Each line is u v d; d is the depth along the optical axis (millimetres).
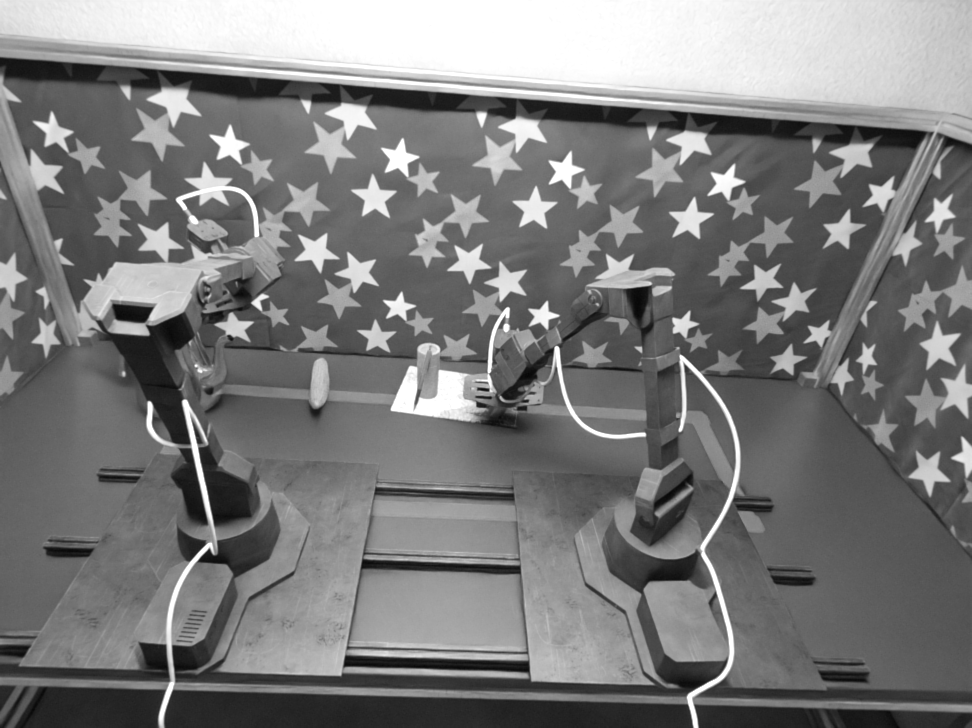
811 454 1202
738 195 1187
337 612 803
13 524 914
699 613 781
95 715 1386
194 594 749
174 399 640
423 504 1011
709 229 1226
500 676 774
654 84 1112
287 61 1017
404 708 1451
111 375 1244
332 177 1161
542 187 1174
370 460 1091
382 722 1420
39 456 1037
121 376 1244
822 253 1258
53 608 805
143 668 713
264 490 865
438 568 900
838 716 1285
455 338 1359
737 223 1220
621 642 798
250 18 1047
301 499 965
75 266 1261
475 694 812
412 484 1025
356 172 1158
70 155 1130
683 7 1045
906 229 1199
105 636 751
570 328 844
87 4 1033
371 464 1044
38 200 1166
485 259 1260
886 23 1062
